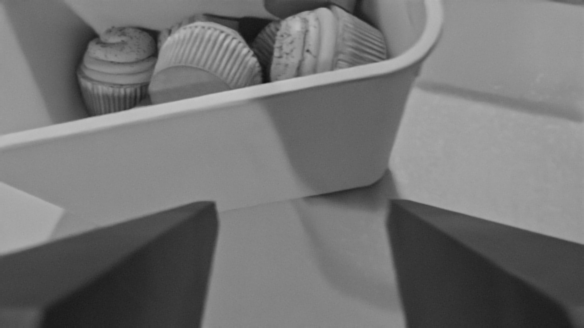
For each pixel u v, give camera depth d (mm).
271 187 274
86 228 320
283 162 239
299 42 229
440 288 83
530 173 295
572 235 276
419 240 98
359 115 200
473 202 292
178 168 226
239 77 241
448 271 78
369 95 184
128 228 87
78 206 255
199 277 111
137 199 259
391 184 304
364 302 275
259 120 191
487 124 313
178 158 214
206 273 119
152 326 76
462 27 349
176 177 236
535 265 57
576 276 52
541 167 296
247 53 252
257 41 302
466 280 70
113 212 274
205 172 236
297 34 230
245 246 299
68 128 171
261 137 206
